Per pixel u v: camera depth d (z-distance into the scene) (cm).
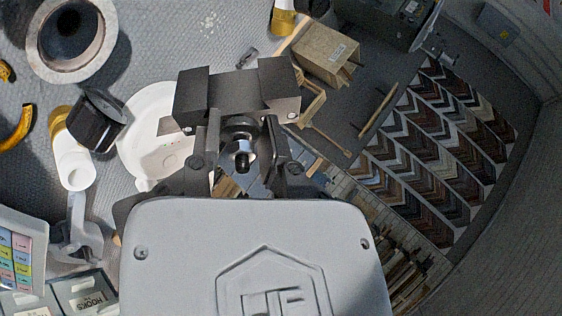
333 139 225.5
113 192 22.4
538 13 68.8
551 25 62.5
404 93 203.4
